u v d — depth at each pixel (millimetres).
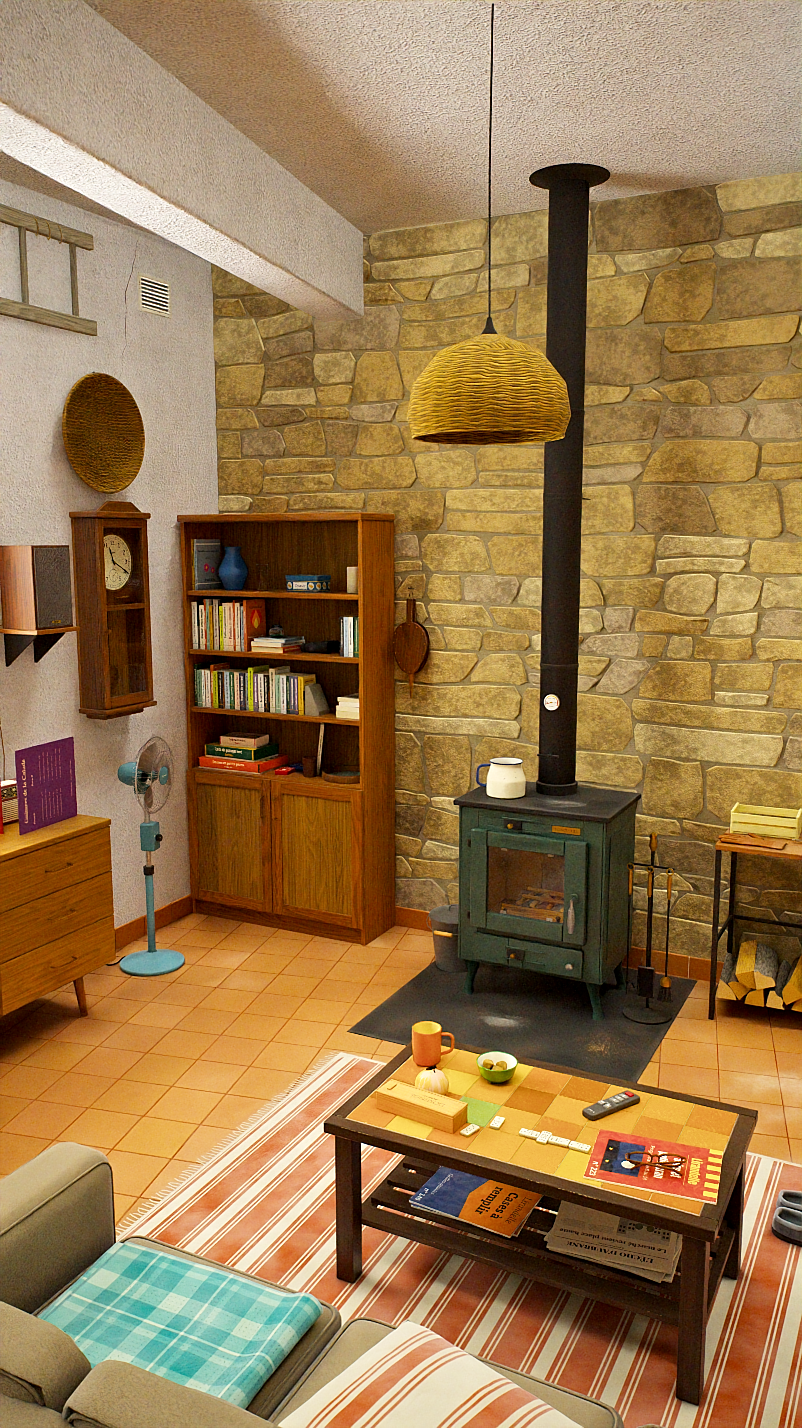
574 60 3082
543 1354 2480
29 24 2535
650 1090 2807
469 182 4136
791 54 3047
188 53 3031
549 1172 2445
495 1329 2558
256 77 3190
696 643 4413
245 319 5169
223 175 3511
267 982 4571
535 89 3280
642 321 4347
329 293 4464
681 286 4250
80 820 4158
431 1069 2778
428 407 2657
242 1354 1871
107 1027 4153
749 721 4367
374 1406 1645
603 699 4629
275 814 5078
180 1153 3301
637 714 4563
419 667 4941
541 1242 2630
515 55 3049
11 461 4220
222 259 3849
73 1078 3761
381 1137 2590
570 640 4275
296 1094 3645
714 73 3170
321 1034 4090
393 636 4968
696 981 4563
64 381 4436
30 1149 3324
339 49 3009
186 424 5144
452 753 4995
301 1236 2901
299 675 5025
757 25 2873
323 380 5025
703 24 2867
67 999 4406
